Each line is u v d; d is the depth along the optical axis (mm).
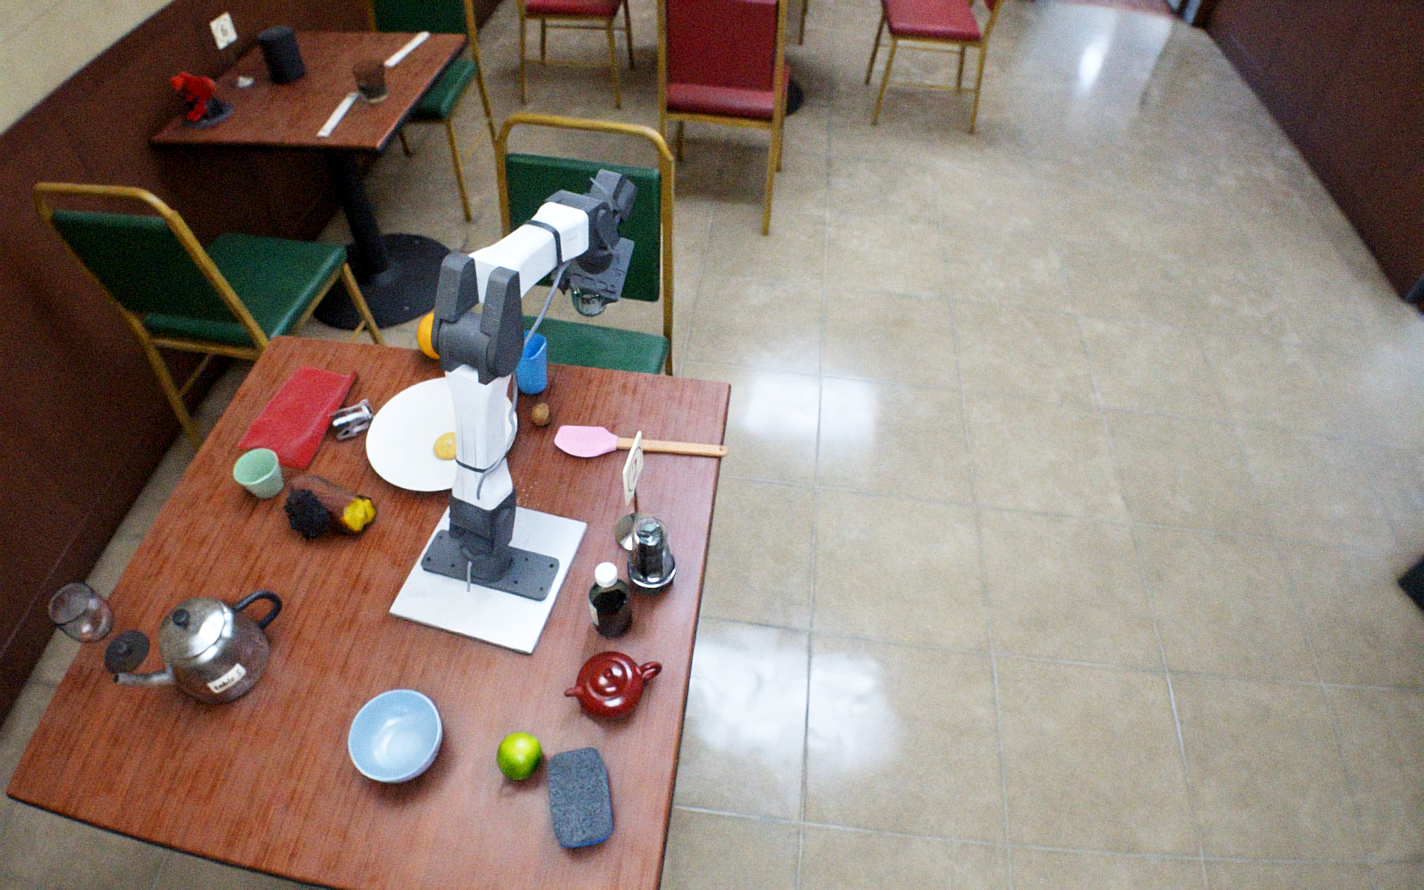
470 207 2930
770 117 2648
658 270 1792
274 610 1048
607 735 997
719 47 2429
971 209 3081
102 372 1925
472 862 895
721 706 1779
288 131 1961
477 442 960
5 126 1513
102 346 1914
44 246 1682
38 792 908
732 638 1887
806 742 1731
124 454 2038
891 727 1755
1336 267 2955
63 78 1649
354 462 1270
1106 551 2065
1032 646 1887
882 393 2421
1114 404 2415
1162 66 4109
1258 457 2289
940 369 2494
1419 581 1927
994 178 3237
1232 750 1714
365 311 2263
